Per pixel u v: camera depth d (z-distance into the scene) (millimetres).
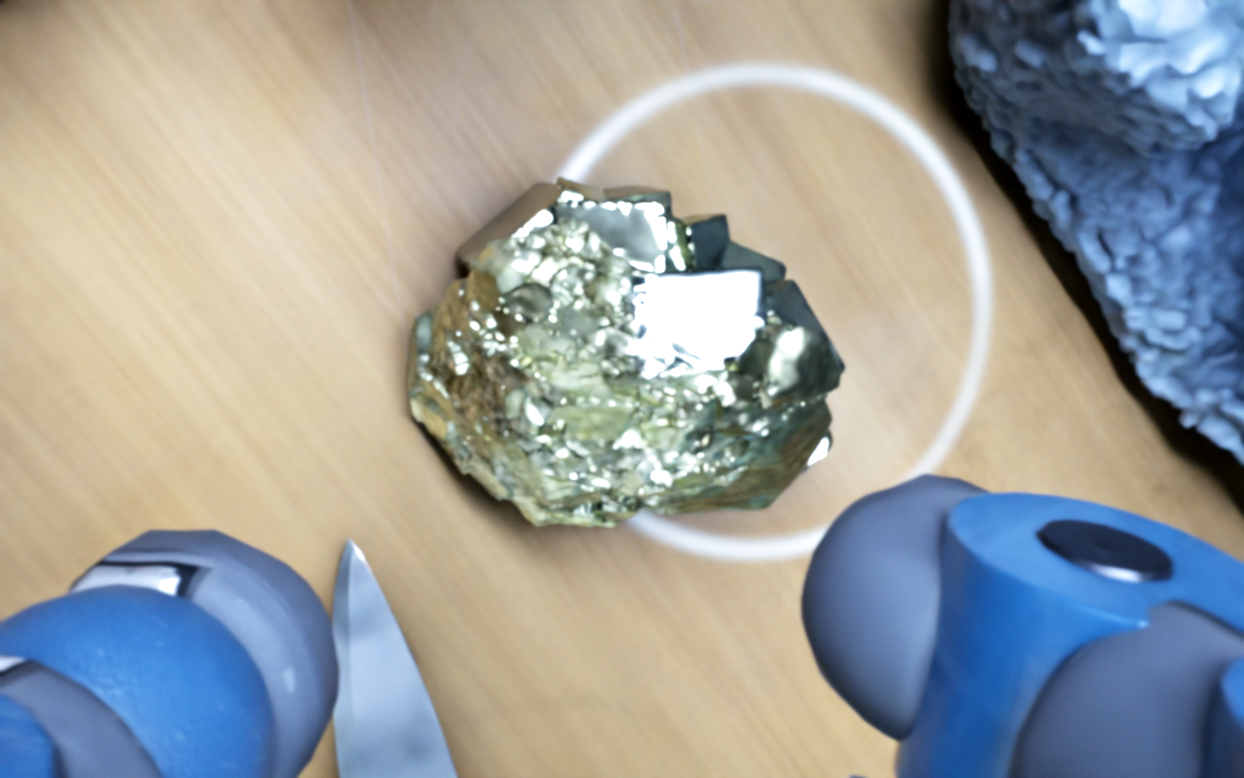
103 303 198
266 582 95
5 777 66
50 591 200
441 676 215
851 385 227
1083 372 237
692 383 172
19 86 193
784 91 219
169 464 202
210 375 202
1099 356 237
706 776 227
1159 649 72
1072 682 74
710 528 223
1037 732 75
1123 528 89
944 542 86
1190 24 165
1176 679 70
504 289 171
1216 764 64
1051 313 234
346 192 205
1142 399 240
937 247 228
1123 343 228
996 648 79
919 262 228
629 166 214
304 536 208
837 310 225
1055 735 73
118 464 200
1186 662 71
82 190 196
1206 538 245
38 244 195
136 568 95
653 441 177
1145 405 240
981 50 200
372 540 210
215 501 204
